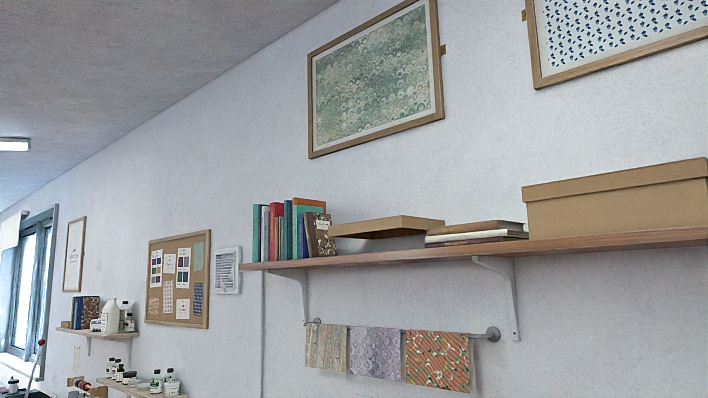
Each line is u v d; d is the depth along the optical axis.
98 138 3.354
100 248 3.460
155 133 2.970
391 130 1.537
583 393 1.062
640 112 1.044
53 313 4.140
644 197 0.840
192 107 2.637
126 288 3.024
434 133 1.435
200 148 2.514
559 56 1.178
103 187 3.564
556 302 1.126
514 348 1.186
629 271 1.024
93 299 3.191
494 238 1.050
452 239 1.135
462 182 1.346
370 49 1.661
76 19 1.703
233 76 2.349
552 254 1.120
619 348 1.022
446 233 1.158
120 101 2.639
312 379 1.698
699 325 0.928
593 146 1.106
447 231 1.155
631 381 0.999
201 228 2.408
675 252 0.969
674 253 0.970
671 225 0.807
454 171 1.370
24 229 5.895
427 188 1.431
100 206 3.565
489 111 1.310
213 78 2.475
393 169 1.536
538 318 1.152
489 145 1.299
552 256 1.144
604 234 0.866
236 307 2.099
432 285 1.380
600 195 0.892
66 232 4.133
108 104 2.662
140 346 2.774
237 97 2.298
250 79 2.231
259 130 2.126
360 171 1.642
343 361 1.481
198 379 2.262
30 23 1.688
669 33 1.013
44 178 4.537
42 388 4.123
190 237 2.456
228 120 2.335
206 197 2.407
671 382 0.950
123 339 2.837
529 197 0.985
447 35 1.442
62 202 4.335
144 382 2.634
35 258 5.198
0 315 5.857
